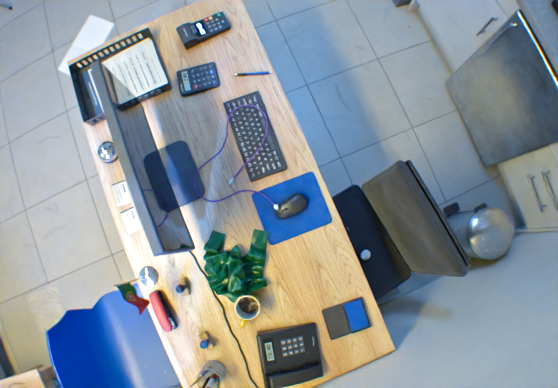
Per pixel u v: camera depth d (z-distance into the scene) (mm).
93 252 2028
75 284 2007
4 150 2086
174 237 1022
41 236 2033
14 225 2037
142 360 1537
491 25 1556
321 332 1289
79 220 2046
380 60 2164
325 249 1320
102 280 2012
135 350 1544
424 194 1179
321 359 1279
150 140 1196
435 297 1678
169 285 1301
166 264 1309
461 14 1729
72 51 2146
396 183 1247
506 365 853
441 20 1918
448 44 1963
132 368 1527
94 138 1355
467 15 1688
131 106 1111
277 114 1370
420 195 1175
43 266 2014
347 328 1288
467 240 1715
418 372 1060
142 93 1368
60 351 1254
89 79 1373
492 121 1820
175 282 1302
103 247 2032
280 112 1370
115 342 1537
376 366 1240
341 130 2115
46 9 2194
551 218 1679
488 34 1607
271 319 1292
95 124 1356
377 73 2154
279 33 2175
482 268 1753
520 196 1883
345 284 1308
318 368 1222
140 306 1102
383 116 2126
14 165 2076
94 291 2005
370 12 2198
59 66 2135
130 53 1385
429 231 1200
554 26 1240
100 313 1527
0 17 2192
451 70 2155
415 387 980
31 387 1406
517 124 1634
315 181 1341
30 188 2062
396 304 1854
